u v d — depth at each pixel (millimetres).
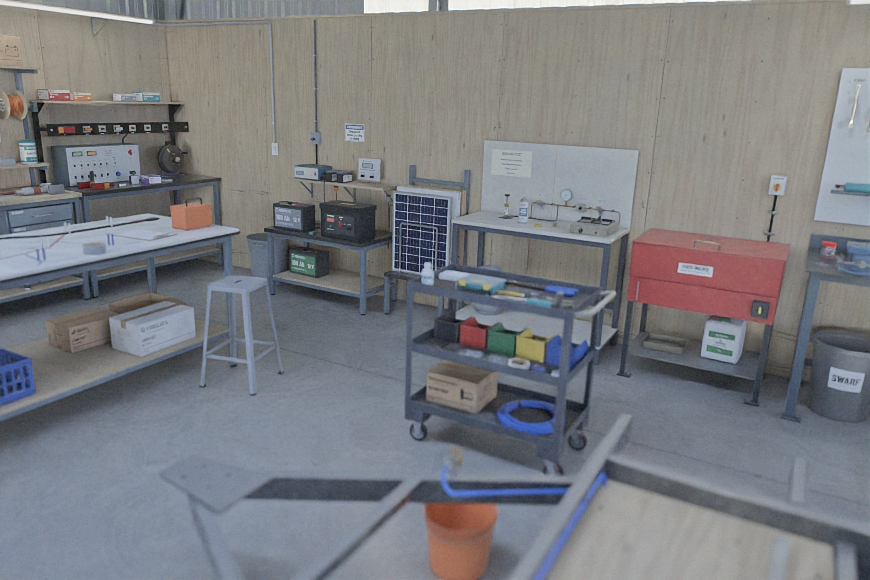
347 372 4418
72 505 2917
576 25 4735
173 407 3847
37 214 5216
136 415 3738
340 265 6277
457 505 2703
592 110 4813
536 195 5142
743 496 2177
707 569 1941
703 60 4388
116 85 6331
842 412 3942
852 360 3833
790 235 4369
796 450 3608
